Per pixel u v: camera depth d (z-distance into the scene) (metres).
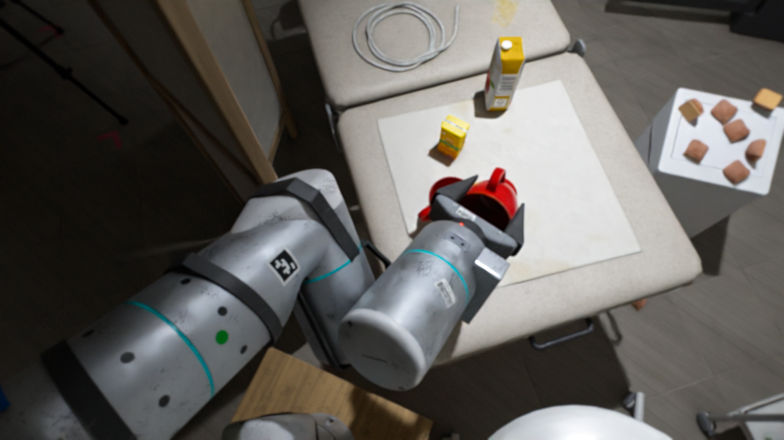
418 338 0.447
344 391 0.999
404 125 1.202
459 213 0.636
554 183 1.139
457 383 1.626
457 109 1.221
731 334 1.692
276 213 0.457
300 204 0.466
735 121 1.318
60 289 1.751
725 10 2.113
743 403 1.605
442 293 0.491
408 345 0.439
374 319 0.445
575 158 1.166
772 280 1.768
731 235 1.836
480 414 1.589
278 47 2.190
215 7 1.214
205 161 1.959
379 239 1.090
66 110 2.053
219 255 0.413
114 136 2.003
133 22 0.657
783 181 1.927
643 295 1.052
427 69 1.273
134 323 0.346
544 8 1.354
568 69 1.272
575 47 1.340
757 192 1.325
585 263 1.062
